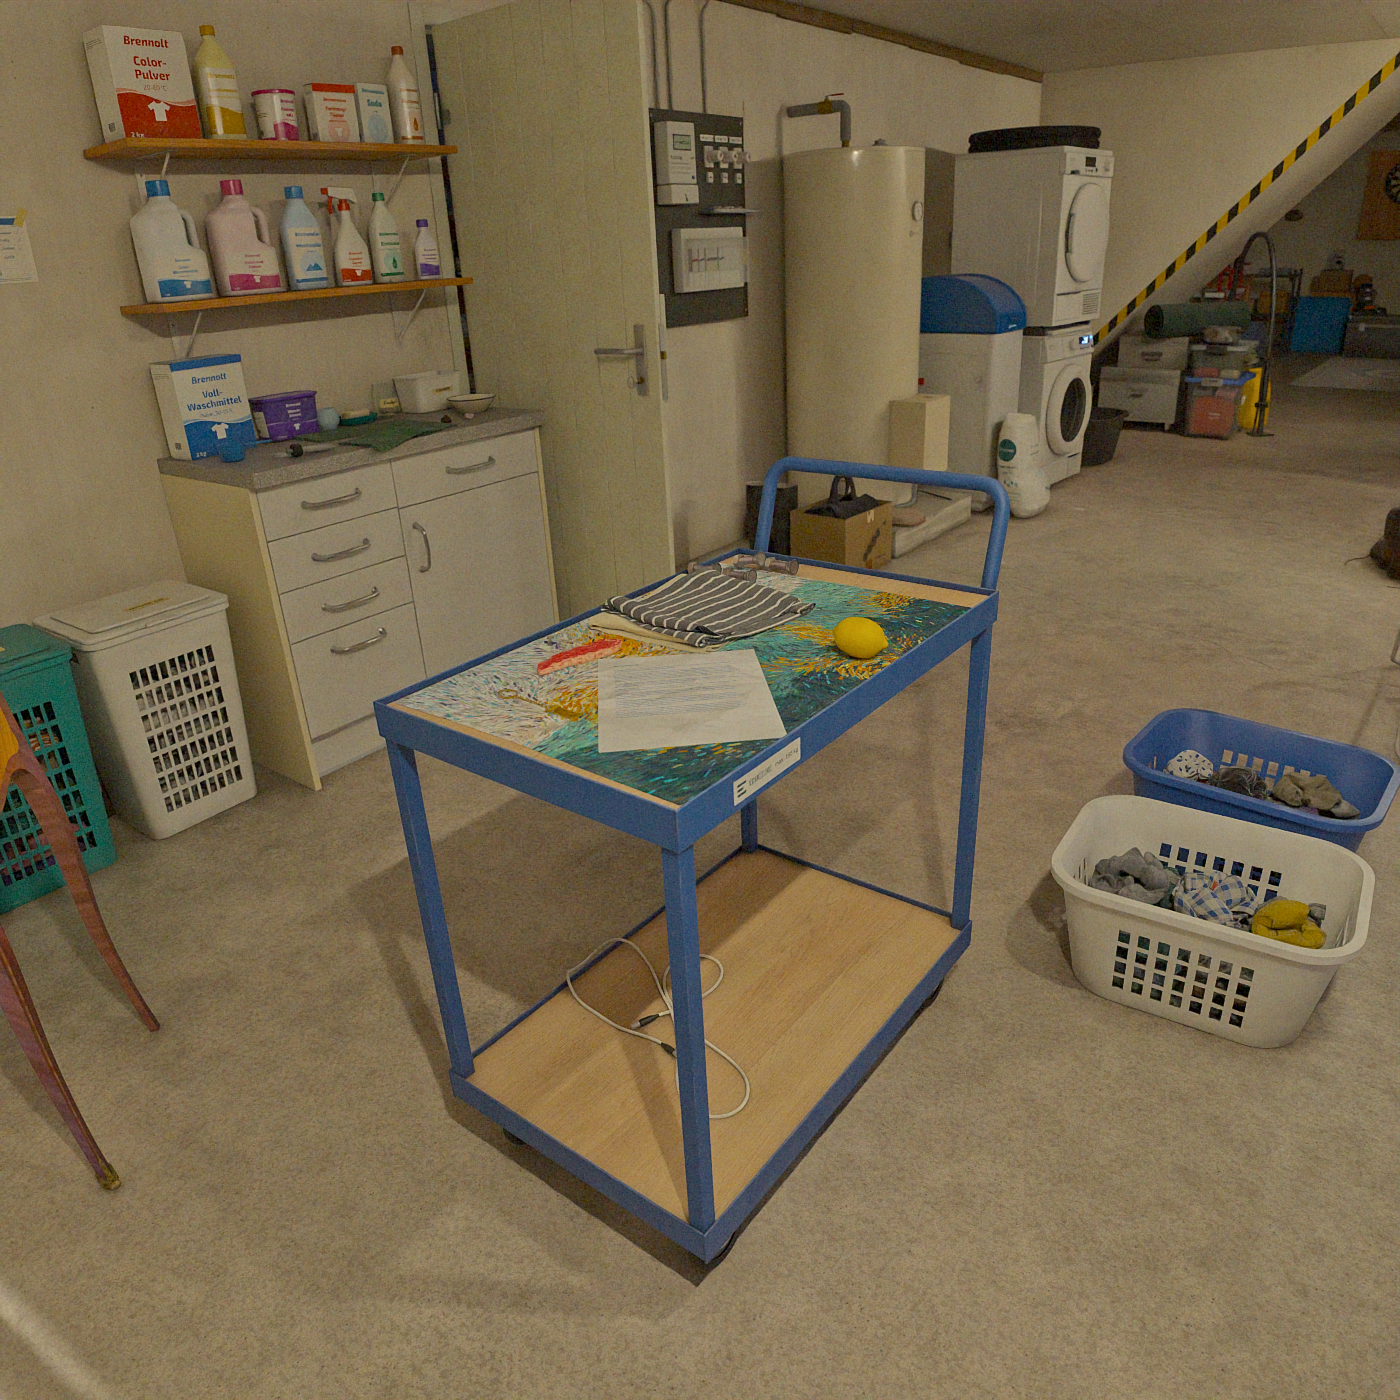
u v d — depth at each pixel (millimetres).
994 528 1586
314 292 2680
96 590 2634
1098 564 4317
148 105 2311
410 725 1253
